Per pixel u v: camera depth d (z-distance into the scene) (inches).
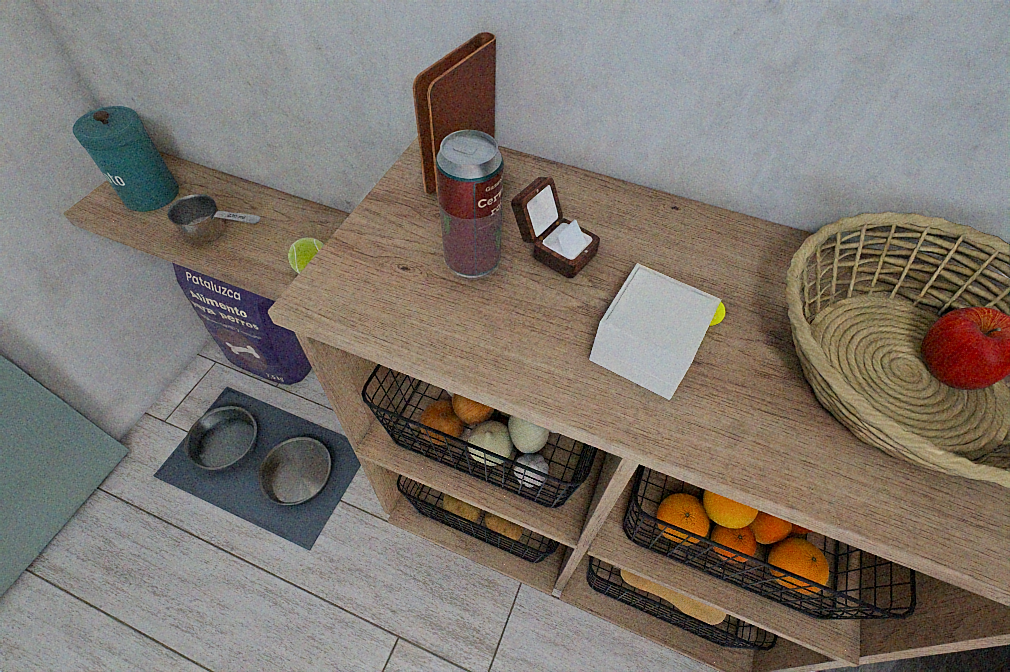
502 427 34.25
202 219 39.45
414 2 25.94
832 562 32.38
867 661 29.61
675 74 23.81
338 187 38.77
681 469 19.64
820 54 21.12
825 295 24.60
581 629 46.57
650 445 20.09
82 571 48.06
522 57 25.95
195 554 49.15
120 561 48.62
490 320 23.22
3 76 36.13
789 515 19.10
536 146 29.53
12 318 41.69
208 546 49.58
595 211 27.40
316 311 23.23
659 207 27.71
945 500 19.20
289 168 39.28
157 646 44.93
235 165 41.55
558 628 46.56
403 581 48.35
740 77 22.88
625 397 21.24
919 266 23.42
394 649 45.31
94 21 35.47
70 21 36.37
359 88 31.20
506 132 29.59
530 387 21.37
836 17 20.03
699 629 43.38
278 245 38.29
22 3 35.78
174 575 48.09
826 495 19.18
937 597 25.51
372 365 33.70
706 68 23.13
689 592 31.19
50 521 48.26
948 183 22.89
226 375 59.98
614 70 24.71
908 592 27.58
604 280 24.73
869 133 22.59
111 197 40.63
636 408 20.97
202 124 39.30
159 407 57.49
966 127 21.09
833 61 21.13
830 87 21.86
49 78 38.68
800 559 29.50
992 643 22.27
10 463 43.09
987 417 20.61
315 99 33.17
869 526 18.59
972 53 19.30
